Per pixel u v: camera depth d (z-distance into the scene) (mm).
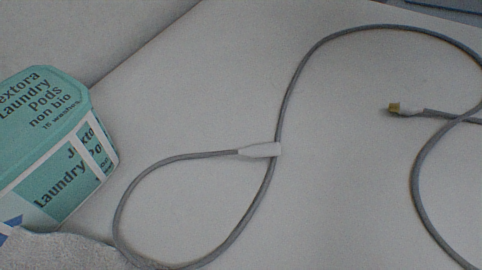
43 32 378
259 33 483
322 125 366
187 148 369
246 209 316
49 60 397
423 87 382
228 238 296
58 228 324
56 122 280
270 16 506
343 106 379
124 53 484
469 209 289
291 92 402
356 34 455
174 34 507
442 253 270
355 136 352
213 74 439
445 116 347
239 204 320
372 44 438
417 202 294
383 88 388
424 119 354
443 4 1836
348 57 428
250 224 306
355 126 360
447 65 399
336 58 430
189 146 370
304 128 366
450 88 376
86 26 418
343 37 454
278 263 281
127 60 482
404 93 380
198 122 391
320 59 432
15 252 286
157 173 353
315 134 360
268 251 289
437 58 408
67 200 316
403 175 317
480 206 290
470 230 278
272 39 470
